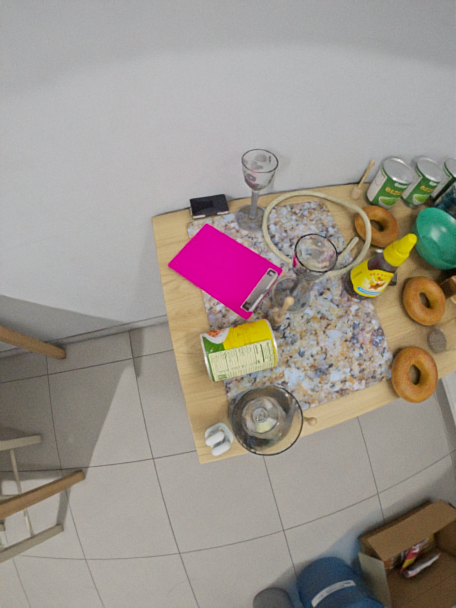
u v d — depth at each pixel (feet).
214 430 1.227
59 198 1.465
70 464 3.241
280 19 0.829
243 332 1.285
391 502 3.052
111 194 1.584
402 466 3.254
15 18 0.542
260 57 0.997
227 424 1.348
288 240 1.747
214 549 2.864
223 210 1.796
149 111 1.145
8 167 1.129
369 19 0.827
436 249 1.751
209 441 1.017
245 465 3.340
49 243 1.805
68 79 0.862
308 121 1.407
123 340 3.962
